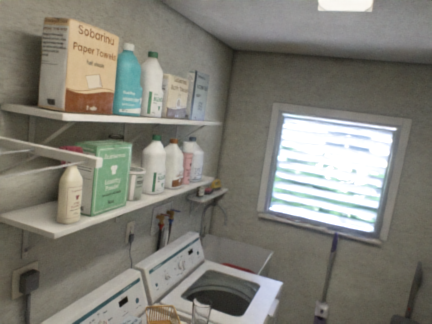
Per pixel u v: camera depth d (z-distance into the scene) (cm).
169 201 234.1
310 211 292.0
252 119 296.9
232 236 312.7
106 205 134.3
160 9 185.6
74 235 155.0
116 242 186.0
